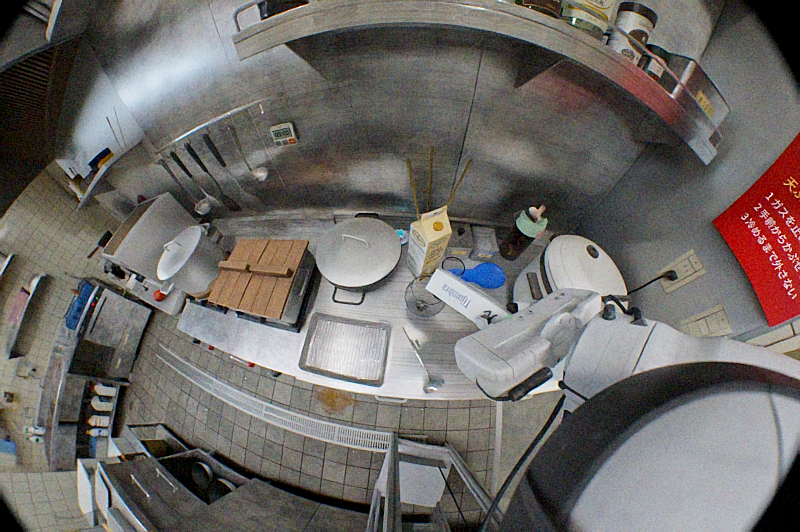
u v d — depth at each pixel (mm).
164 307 537
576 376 85
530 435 783
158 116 253
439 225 387
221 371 1069
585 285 284
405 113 347
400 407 989
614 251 371
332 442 864
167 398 856
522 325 166
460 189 518
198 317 564
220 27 129
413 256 513
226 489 495
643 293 259
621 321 73
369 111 349
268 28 101
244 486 490
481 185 491
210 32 129
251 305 437
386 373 406
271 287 466
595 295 138
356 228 540
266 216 695
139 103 187
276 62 233
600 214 421
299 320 551
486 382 128
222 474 553
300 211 674
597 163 311
